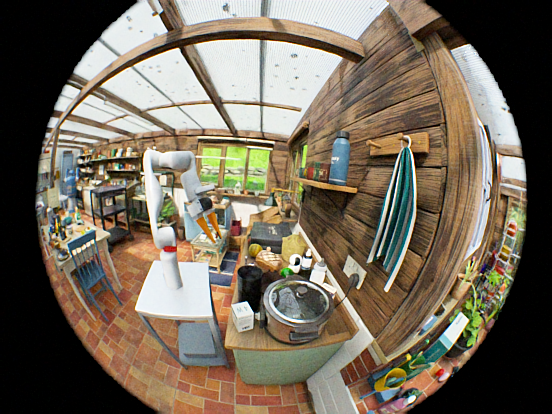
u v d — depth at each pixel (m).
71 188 1.148
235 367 0.667
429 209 0.270
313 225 1.163
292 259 0.867
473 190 0.133
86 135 1.165
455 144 0.174
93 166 2.190
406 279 0.299
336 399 0.238
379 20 0.227
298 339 0.333
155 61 0.571
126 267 1.290
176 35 0.304
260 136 2.769
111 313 0.509
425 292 0.218
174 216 2.667
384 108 0.435
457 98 0.120
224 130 2.662
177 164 0.467
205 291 0.631
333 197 0.875
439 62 0.113
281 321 0.369
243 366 0.420
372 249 0.416
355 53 0.440
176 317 0.425
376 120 0.492
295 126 2.331
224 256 2.405
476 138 0.103
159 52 0.353
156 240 0.495
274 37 0.427
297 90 1.278
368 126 0.550
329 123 0.988
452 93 0.129
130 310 0.738
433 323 0.242
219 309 1.306
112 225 2.100
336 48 0.445
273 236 1.125
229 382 0.498
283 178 3.003
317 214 1.105
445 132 0.199
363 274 0.491
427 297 0.205
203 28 0.326
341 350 0.446
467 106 0.098
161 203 0.570
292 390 0.489
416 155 0.316
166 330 0.783
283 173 2.984
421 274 0.253
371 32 0.332
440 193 0.236
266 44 0.665
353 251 0.607
